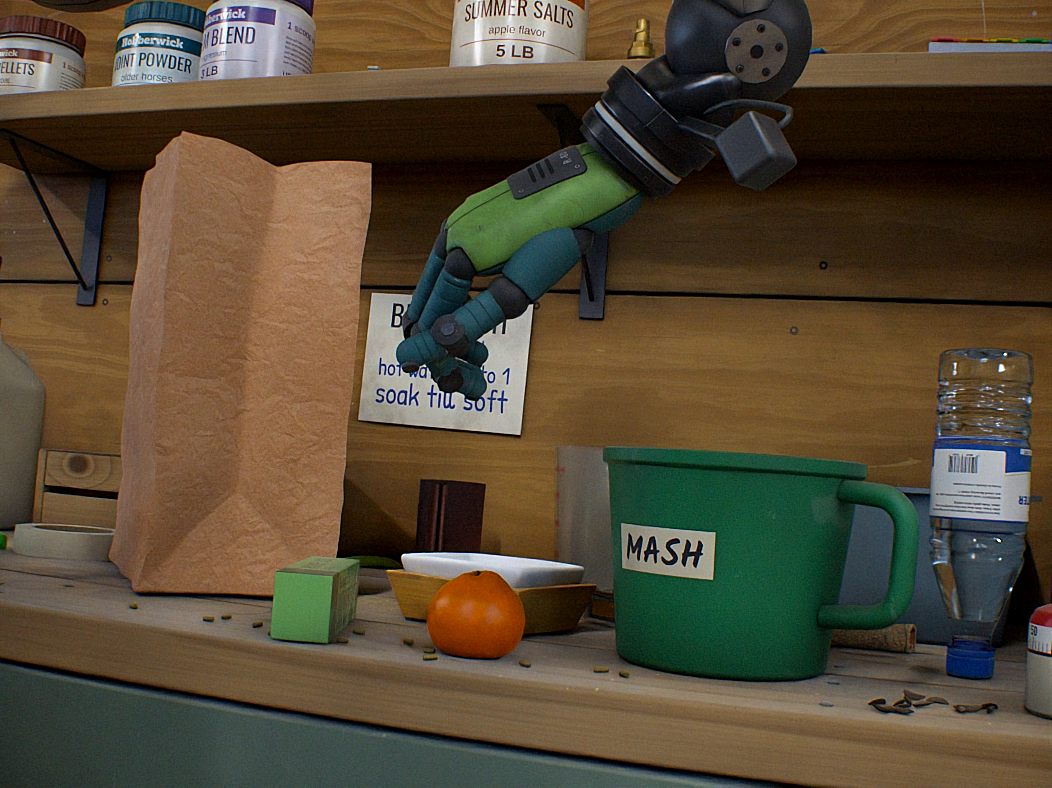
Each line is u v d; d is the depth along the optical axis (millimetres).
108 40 1566
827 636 724
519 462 1317
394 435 1369
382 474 1368
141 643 733
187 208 899
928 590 921
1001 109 1025
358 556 1283
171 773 717
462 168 1376
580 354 1307
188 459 899
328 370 940
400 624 846
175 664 724
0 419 1316
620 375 1290
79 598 829
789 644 698
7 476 1331
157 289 910
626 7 1332
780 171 503
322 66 1452
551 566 886
